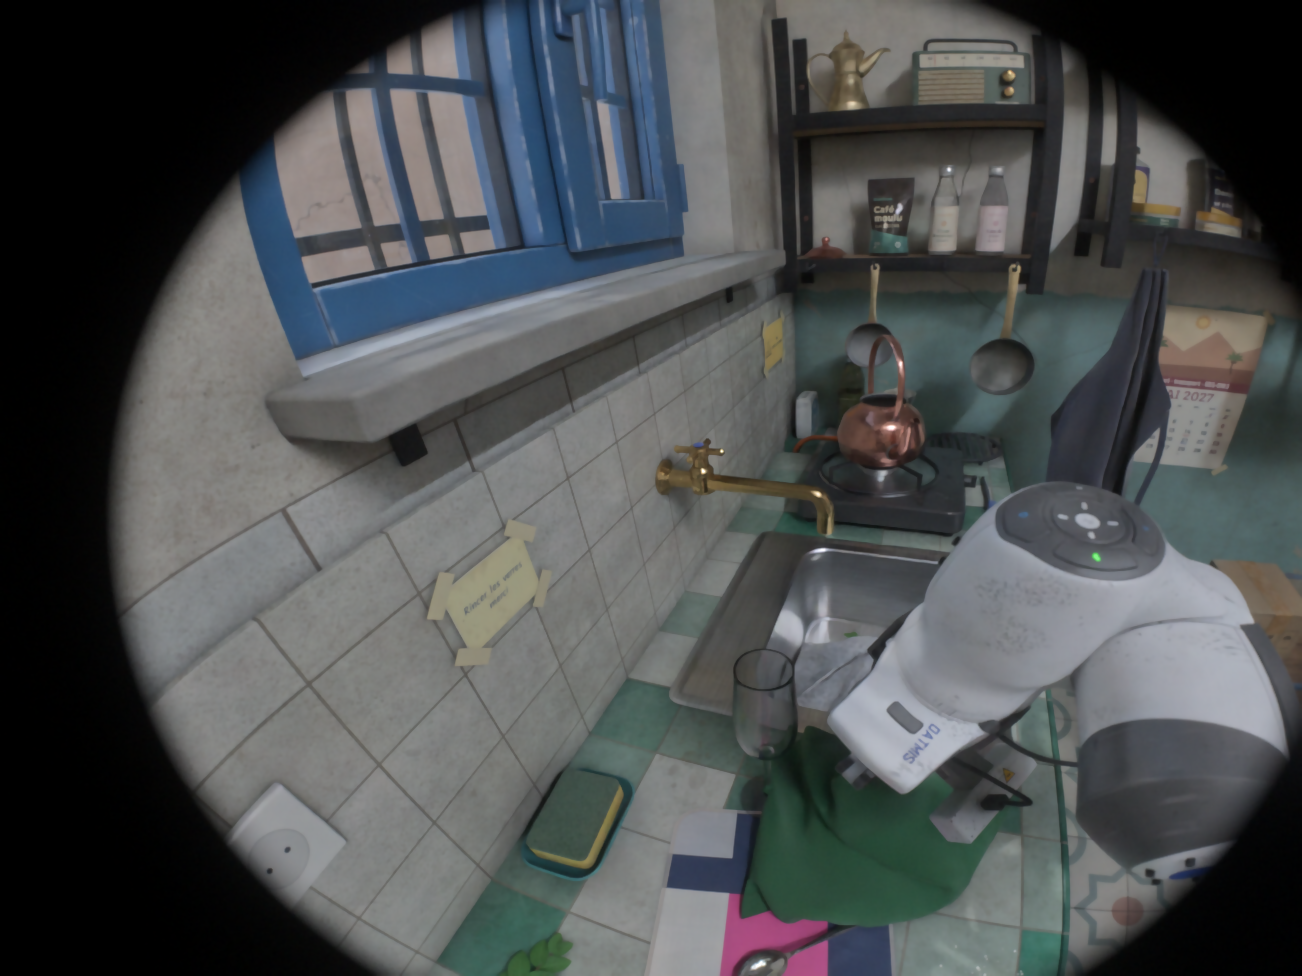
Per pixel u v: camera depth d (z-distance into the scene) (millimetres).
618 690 700
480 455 441
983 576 236
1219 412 1118
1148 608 225
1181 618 229
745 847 506
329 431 264
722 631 785
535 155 541
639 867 495
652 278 602
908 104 993
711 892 468
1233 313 994
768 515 1075
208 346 237
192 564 244
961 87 864
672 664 737
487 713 466
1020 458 1355
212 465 250
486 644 457
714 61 748
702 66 757
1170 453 1212
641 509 697
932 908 430
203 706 241
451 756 427
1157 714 204
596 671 641
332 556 326
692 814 541
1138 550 207
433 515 388
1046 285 1110
